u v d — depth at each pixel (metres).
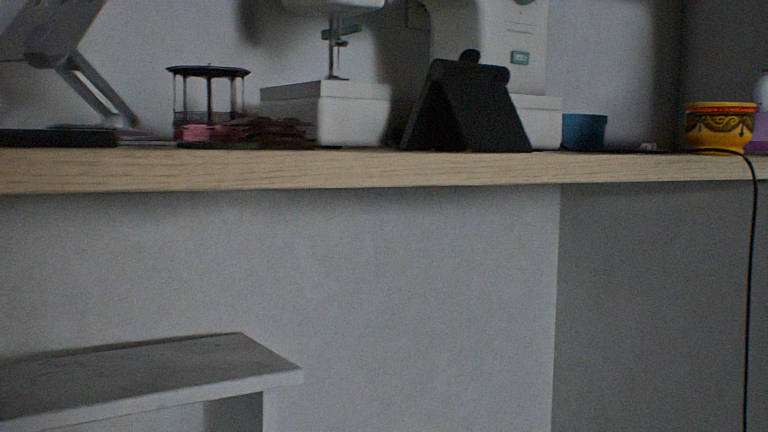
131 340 1.002
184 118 0.816
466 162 0.681
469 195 1.311
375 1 0.853
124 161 0.511
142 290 1.004
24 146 0.522
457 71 0.758
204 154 0.542
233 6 1.061
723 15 1.557
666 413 1.256
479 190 1.323
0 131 0.512
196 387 0.798
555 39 1.424
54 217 0.934
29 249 0.922
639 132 1.588
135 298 1.000
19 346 0.925
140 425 1.020
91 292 0.968
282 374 0.854
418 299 1.269
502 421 1.408
